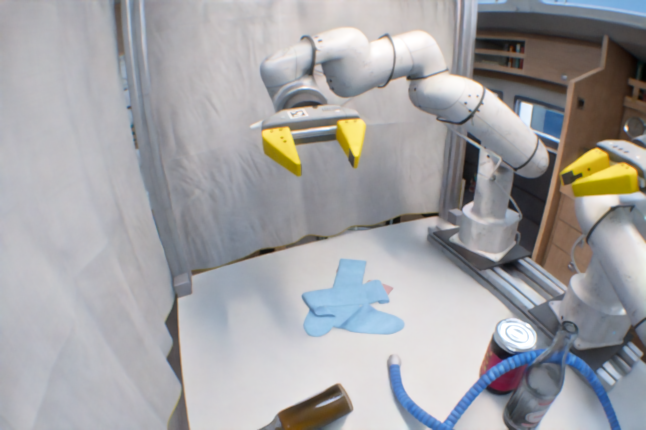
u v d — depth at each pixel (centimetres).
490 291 71.2
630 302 33.6
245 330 61.7
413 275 75.7
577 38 107.8
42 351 16.2
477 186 69.6
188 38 43.8
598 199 36.4
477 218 72.0
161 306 61.4
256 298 68.9
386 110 74.5
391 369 53.4
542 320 58.1
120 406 26.4
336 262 79.2
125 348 35.6
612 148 33.2
